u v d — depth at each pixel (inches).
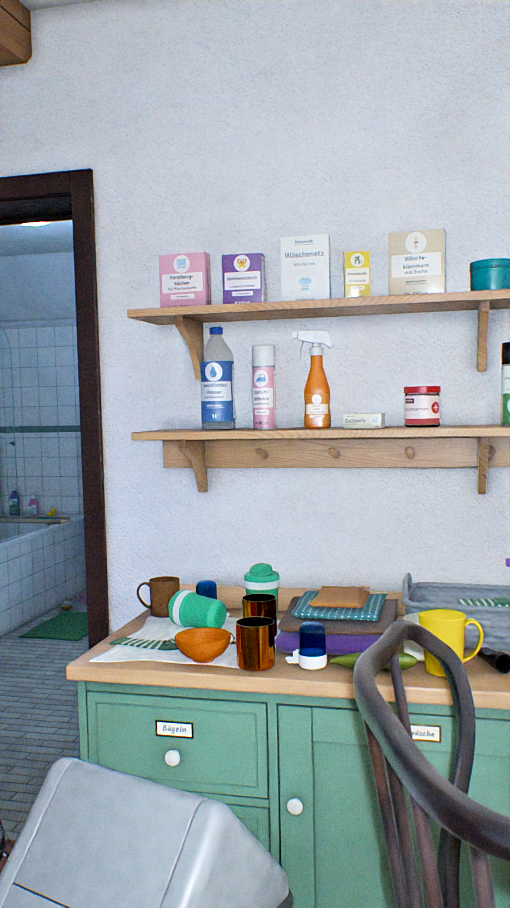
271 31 78.94
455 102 75.38
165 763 65.80
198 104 81.23
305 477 81.55
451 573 78.80
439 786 25.32
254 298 76.35
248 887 46.73
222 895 44.42
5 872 47.75
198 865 43.16
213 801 45.52
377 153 77.43
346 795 62.62
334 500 81.02
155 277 83.72
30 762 125.88
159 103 82.19
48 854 47.25
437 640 43.60
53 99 84.90
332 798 62.91
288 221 79.97
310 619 69.20
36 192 85.49
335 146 78.32
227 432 74.56
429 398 72.18
